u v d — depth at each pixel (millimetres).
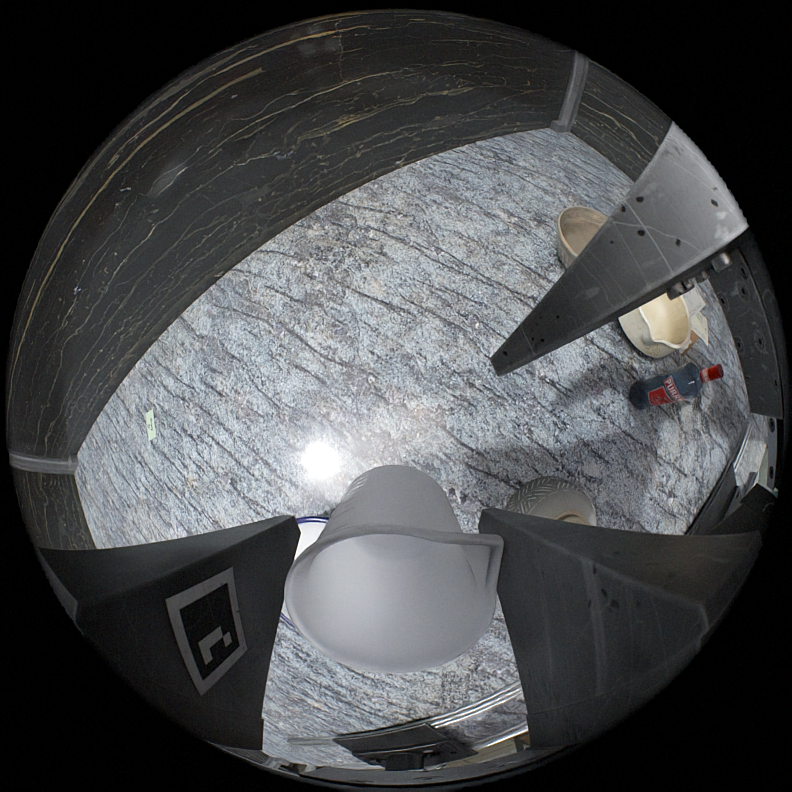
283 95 187
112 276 239
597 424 309
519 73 238
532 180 381
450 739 215
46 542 176
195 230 293
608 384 316
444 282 358
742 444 244
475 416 327
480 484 314
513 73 239
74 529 306
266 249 399
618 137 304
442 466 321
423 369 342
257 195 312
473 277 356
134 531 345
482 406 328
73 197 83
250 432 350
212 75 97
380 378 345
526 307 343
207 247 332
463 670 269
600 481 297
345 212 396
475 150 404
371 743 223
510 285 350
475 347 340
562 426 314
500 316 344
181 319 397
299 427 344
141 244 243
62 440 324
